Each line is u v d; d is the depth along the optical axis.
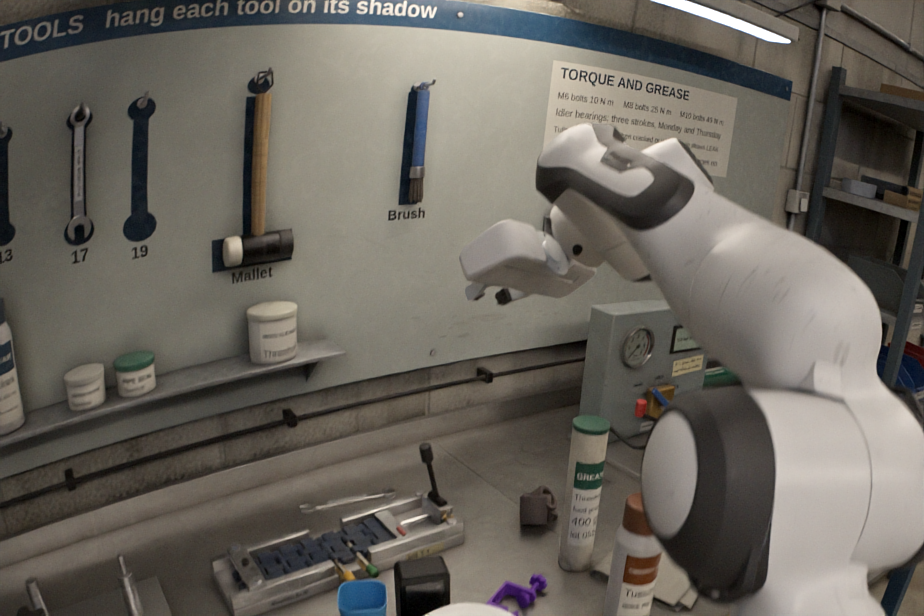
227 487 1.215
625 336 1.421
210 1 0.752
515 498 1.326
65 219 0.784
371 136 1.079
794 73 1.697
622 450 1.522
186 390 0.989
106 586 0.951
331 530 1.132
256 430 1.192
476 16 1.066
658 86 1.417
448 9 1.025
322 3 0.877
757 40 1.551
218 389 1.120
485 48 1.117
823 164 1.909
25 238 0.748
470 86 1.145
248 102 0.899
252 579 0.944
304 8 0.863
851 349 0.404
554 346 1.637
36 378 0.863
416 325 1.342
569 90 1.284
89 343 0.910
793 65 1.678
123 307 0.927
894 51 1.941
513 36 1.137
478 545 1.183
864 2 1.724
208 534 1.109
